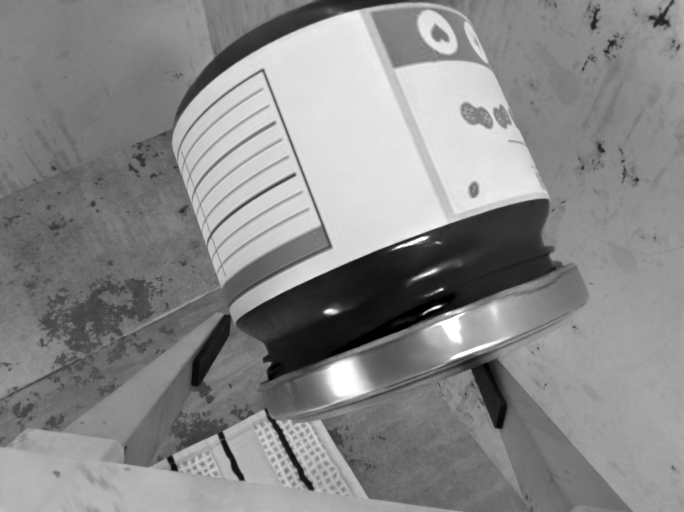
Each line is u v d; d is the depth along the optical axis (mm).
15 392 491
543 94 235
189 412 481
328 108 143
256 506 71
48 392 489
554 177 251
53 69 549
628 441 293
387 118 142
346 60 144
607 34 198
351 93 143
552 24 215
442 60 152
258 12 446
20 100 551
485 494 447
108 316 531
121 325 526
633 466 299
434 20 156
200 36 612
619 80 202
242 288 159
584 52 209
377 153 141
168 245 577
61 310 533
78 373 499
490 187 146
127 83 602
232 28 512
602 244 245
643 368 259
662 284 227
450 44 156
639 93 197
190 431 472
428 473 455
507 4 229
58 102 574
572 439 338
